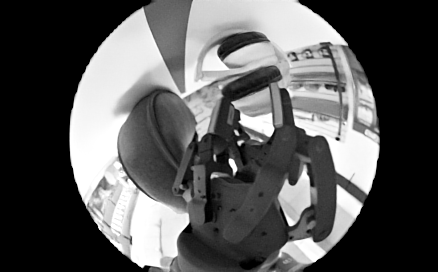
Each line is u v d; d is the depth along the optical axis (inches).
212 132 3.27
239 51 3.13
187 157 3.50
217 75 3.66
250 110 4.64
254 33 2.54
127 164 3.85
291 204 54.81
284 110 2.15
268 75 3.39
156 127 4.07
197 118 290.09
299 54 22.71
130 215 95.34
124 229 49.12
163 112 4.97
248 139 6.37
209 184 2.44
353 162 15.89
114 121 4.46
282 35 4.25
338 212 18.16
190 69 7.34
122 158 3.91
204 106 271.50
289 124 1.98
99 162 5.80
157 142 4.14
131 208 112.99
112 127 4.78
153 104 4.74
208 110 293.54
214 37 2.95
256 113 4.52
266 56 3.28
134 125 3.94
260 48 2.94
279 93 2.22
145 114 4.16
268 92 3.74
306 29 1.99
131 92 3.78
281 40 5.64
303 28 2.02
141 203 128.92
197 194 2.38
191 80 11.92
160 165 4.20
